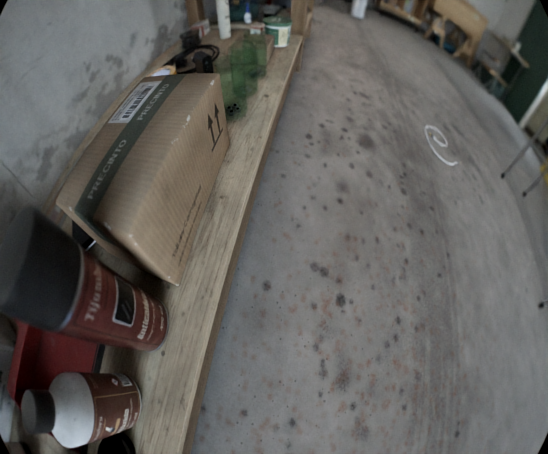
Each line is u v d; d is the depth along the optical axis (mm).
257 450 278
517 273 423
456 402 284
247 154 366
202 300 249
